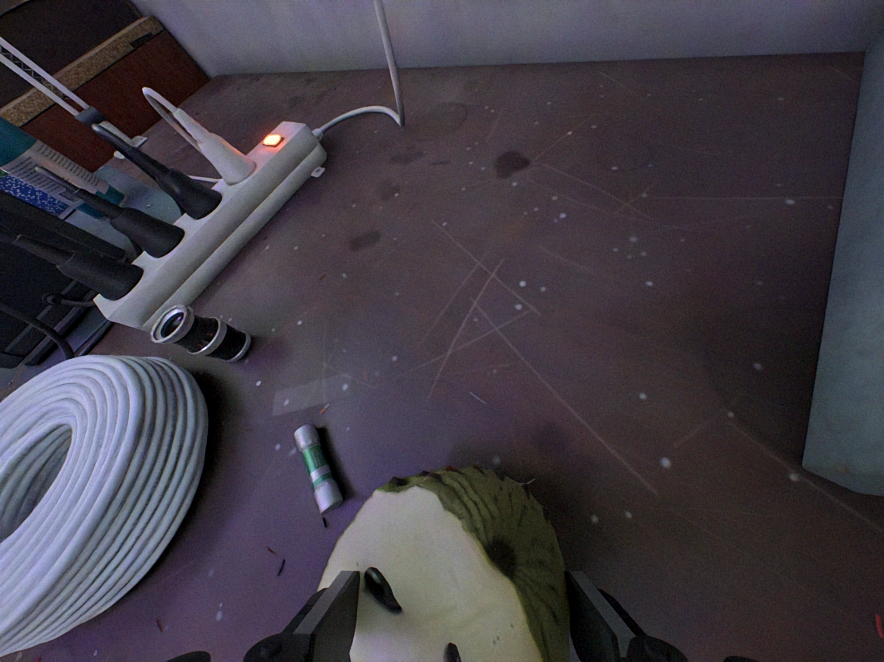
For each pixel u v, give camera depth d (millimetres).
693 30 251
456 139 302
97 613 164
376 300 229
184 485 179
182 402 198
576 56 310
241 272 296
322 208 310
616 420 147
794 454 124
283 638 69
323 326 231
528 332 182
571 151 247
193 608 160
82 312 330
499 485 119
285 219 320
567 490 139
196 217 285
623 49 285
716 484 126
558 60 321
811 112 201
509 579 84
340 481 171
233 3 494
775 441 128
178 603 164
